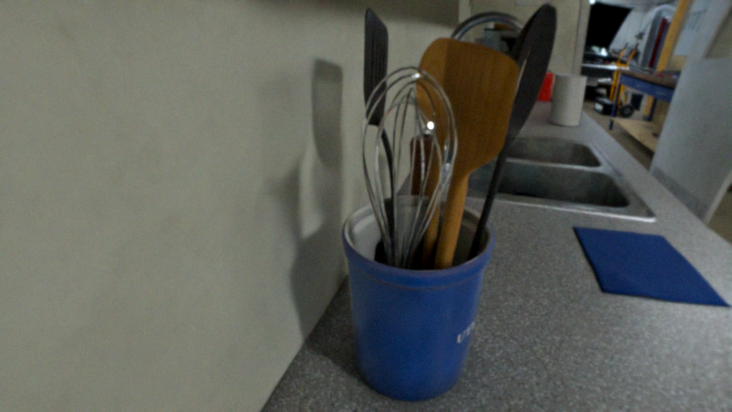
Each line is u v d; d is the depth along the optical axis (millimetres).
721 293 405
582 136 1088
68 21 121
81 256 139
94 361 148
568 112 1177
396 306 256
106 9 133
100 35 133
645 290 413
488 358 352
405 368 287
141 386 176
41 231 122
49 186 123
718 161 2014
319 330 400
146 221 174
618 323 375
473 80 173
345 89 408
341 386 331
